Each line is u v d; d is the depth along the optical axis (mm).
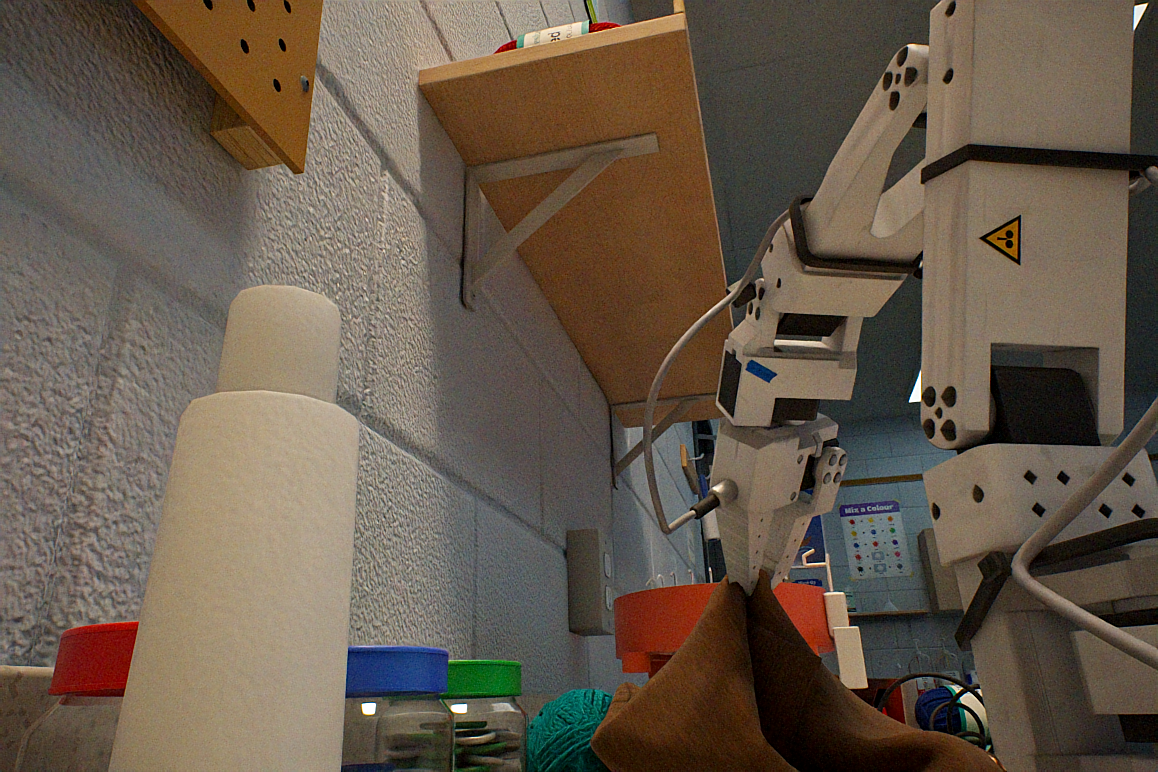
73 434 294
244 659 70
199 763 66
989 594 214
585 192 803
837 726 375
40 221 292
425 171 662
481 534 691
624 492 1408
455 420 662
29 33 298
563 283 970
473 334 731
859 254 342
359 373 510
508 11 1001
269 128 384
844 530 6148
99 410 311
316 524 78
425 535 578
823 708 382
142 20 356
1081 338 241
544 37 697
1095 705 191
